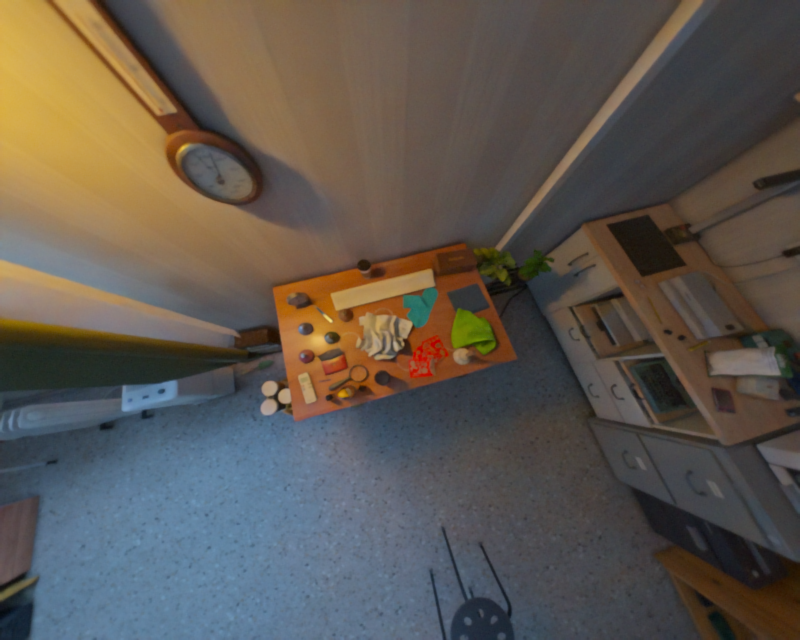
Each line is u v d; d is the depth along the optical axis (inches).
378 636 51.15
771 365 33.57
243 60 14.51
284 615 52.06
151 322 26.62
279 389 43.23
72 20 11.35
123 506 57.90
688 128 30.94
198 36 13.17
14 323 15.85
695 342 41.73
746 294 44.41
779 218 38.69
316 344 37.91
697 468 41.56
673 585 54.16
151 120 16.05
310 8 13.27
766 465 36.84
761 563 42.08
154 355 25.09
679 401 46.79
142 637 50.81
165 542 55.82
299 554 55.33
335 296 38.84
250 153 19.70
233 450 61.79
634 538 56.77
